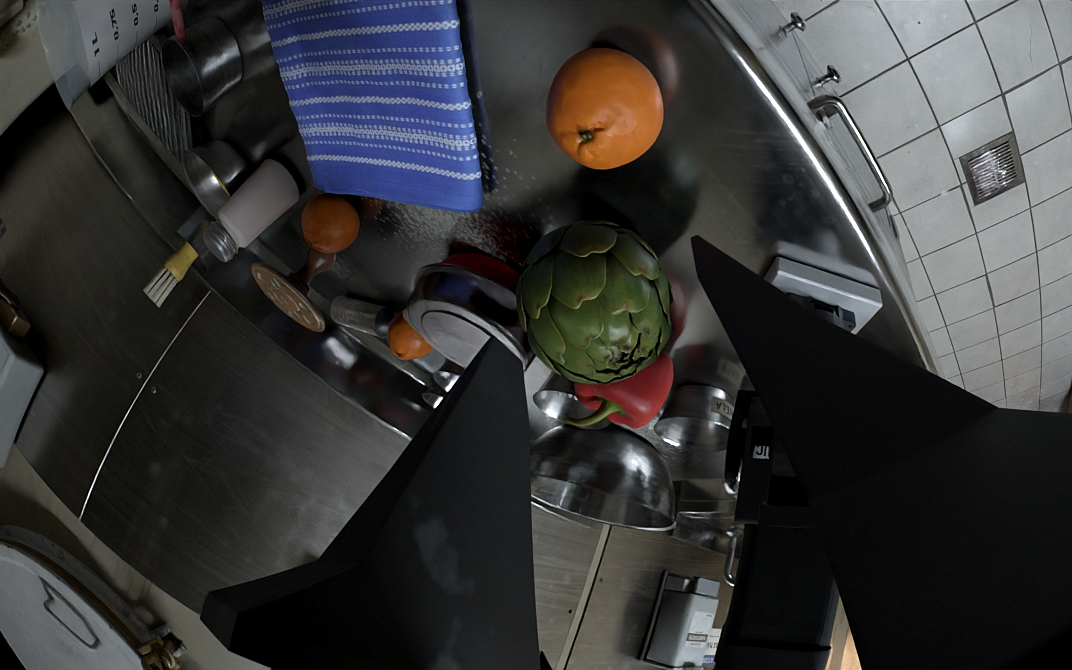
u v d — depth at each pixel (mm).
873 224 249
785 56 441
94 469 217
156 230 380
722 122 213
